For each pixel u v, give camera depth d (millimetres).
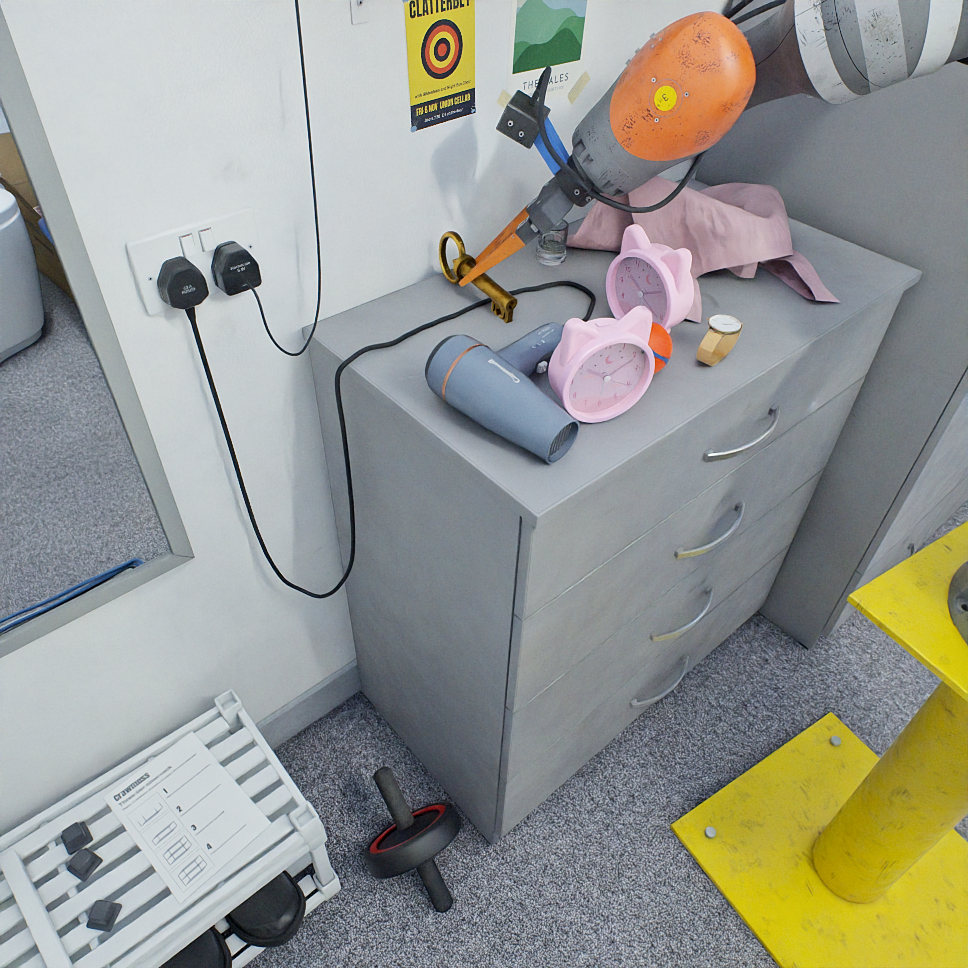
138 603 1094
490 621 965
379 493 1056
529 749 1172
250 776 1225
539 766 1253
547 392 909
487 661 1029
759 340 1002
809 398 1154
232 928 1248
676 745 1538
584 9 1048
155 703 1232
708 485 1069
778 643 1721
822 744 1533
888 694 1635
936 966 1255
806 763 1503
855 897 1306
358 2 834
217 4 747
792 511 1442
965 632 871
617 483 870
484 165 1082
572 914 1311
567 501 786
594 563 950
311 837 1128
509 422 800
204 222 848
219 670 1294
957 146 1064
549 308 1046
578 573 934
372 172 966
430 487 927
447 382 831
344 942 1271
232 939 1244
